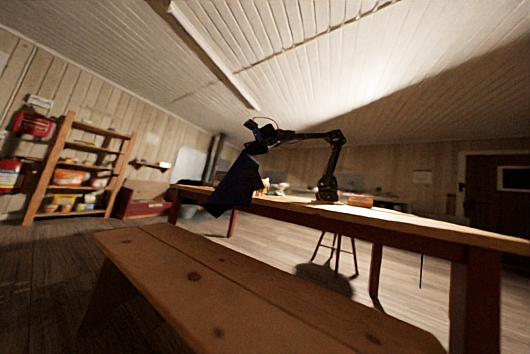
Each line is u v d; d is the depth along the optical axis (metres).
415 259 1.463
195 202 2.271
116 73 1.537
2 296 0.551
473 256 0.291
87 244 1.000
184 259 0.428
